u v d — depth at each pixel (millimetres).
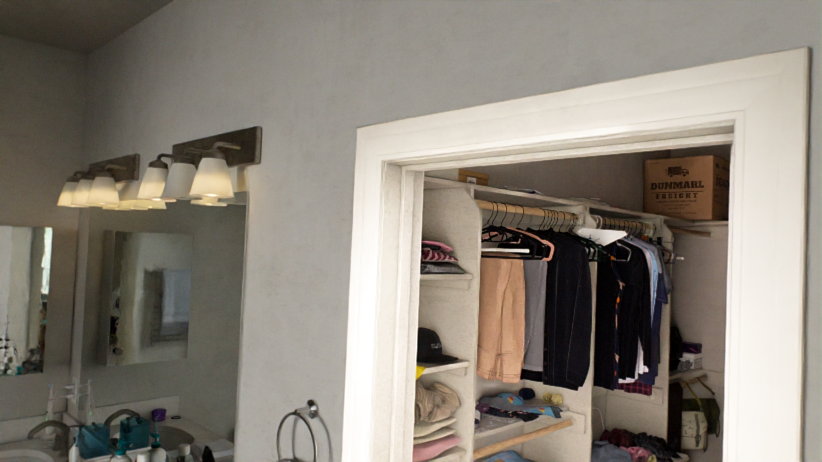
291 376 1545
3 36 2687
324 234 1477
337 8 1489
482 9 1153
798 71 755
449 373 2328
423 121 1228
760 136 786
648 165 4122
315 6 1558
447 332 2347
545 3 1051
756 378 774
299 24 1608
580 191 3552
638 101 906
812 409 739
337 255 1435
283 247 1604
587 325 2512
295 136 1592
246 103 1790
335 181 1457
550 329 2656
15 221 2722
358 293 1350
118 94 2595
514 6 1099
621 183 3924
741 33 821
